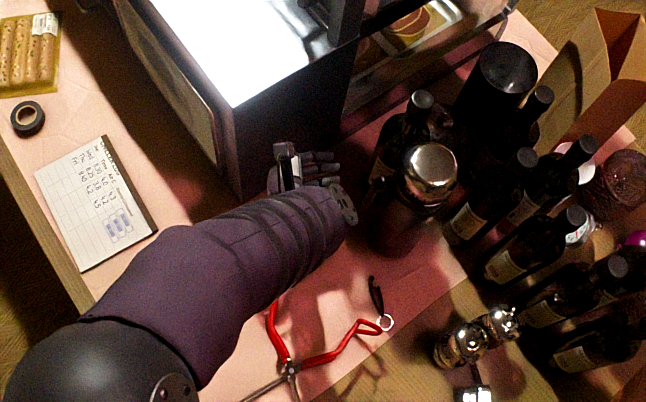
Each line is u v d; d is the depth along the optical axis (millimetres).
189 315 314
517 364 984
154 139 1076
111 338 271
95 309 310
